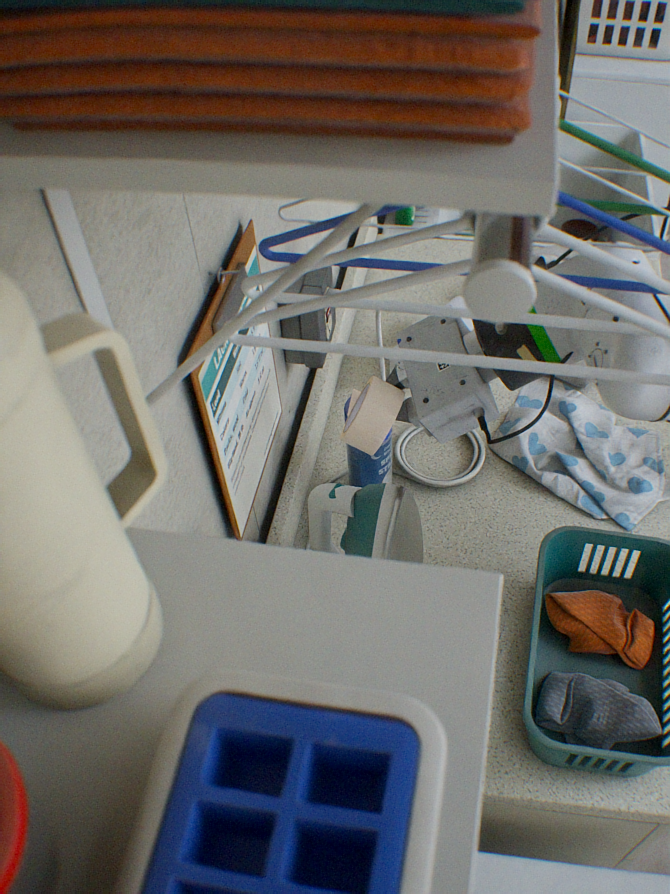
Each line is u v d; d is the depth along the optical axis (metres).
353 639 0.436
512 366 0.608
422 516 1.215
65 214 0.508
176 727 0.371
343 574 0.462
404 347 0.925
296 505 1.181
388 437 1.121
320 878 0.352
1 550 0.304
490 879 0.930
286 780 0.352
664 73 1.990
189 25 0.336
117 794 0.385
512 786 0.954
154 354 0.692
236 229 0.869
